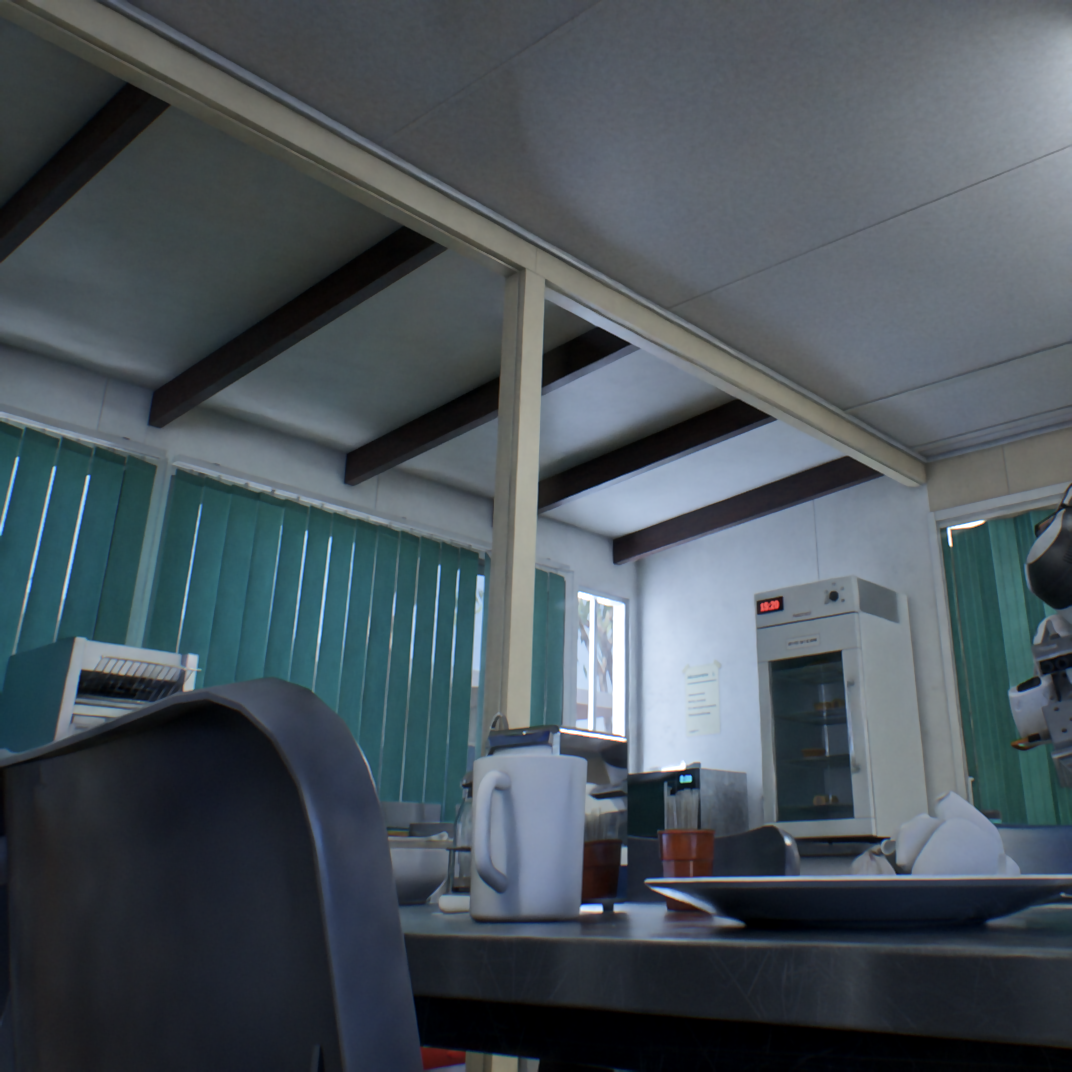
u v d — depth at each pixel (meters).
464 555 4.856
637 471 4.661
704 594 5.540
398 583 4.538
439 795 4.444
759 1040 0.461
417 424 4.349
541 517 5.420
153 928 0.456
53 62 2.581
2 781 0.673
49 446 3.618
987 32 2.473
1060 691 1.324
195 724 0.453
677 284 3.498
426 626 4.612
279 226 3.200
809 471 5.108
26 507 3.510
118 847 0.479
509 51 2.516
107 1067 0.469
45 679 3.028
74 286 3.399
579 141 2.823
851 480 4.945
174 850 0.452
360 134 2.788
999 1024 0.369
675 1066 0.483
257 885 0.424
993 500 4.674
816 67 2.574
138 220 3.130
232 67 2.531
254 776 0.431
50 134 2.795
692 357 3.729
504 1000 0.509
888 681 4.454
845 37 2.484
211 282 3.430
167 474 3.984
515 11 2.401
